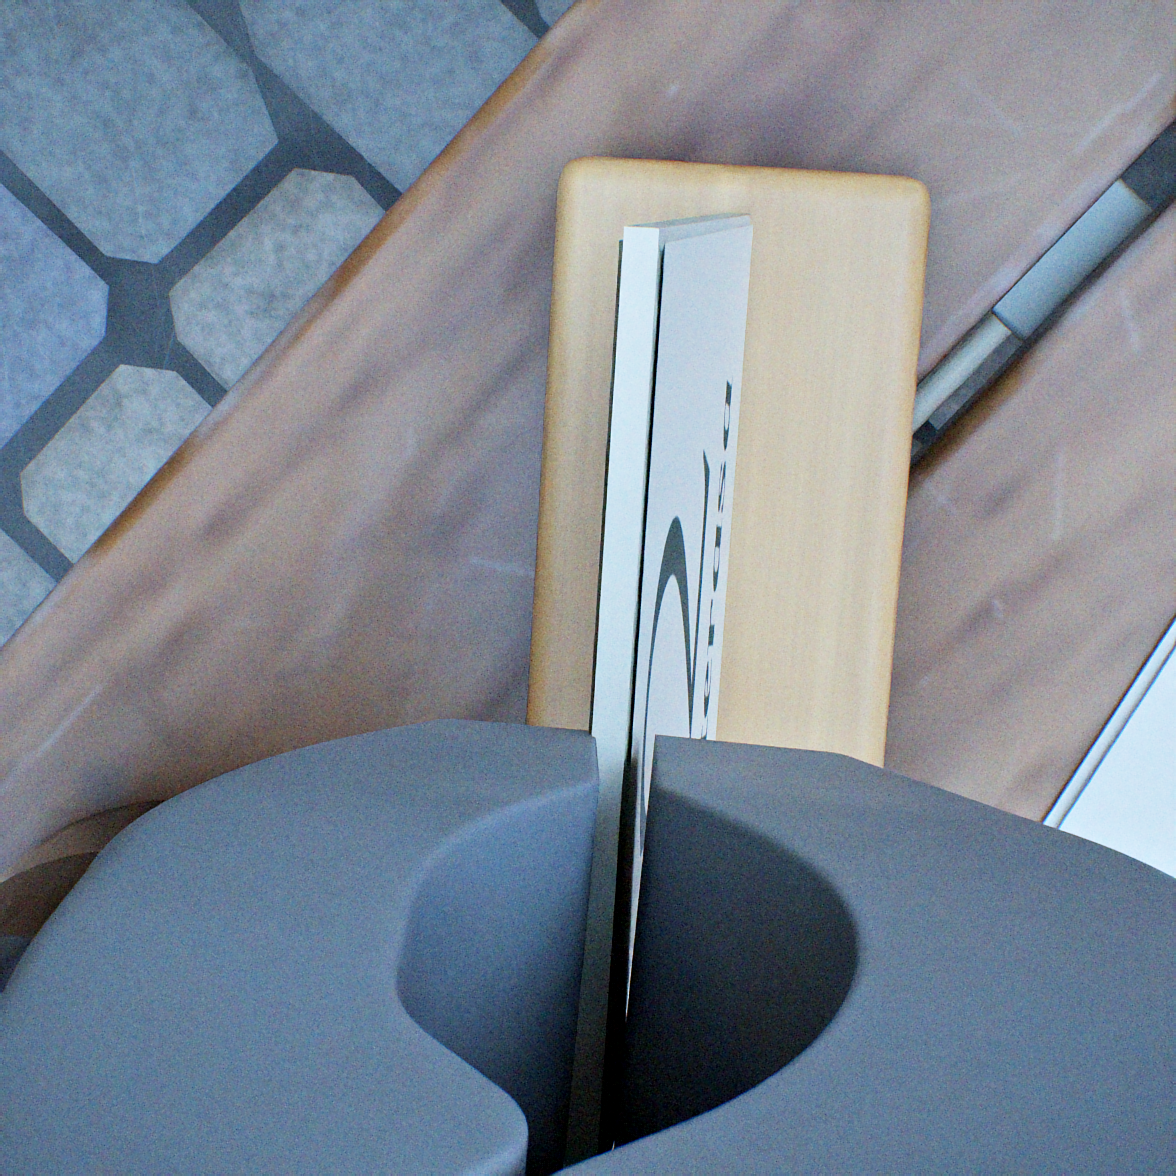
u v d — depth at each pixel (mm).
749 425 253
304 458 289
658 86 276
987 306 277
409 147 1005
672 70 276
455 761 151
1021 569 280
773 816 140
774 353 252
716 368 216
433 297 284
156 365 1042
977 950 117
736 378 243
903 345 250
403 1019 104
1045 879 130
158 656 296
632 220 251
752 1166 95
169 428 1041
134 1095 96
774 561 255
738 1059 139
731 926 139
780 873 133
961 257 275
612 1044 173
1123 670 281
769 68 274
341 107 1007
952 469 279
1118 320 274
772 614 256
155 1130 93
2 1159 90
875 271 249
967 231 275
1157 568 278
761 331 252
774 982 134
